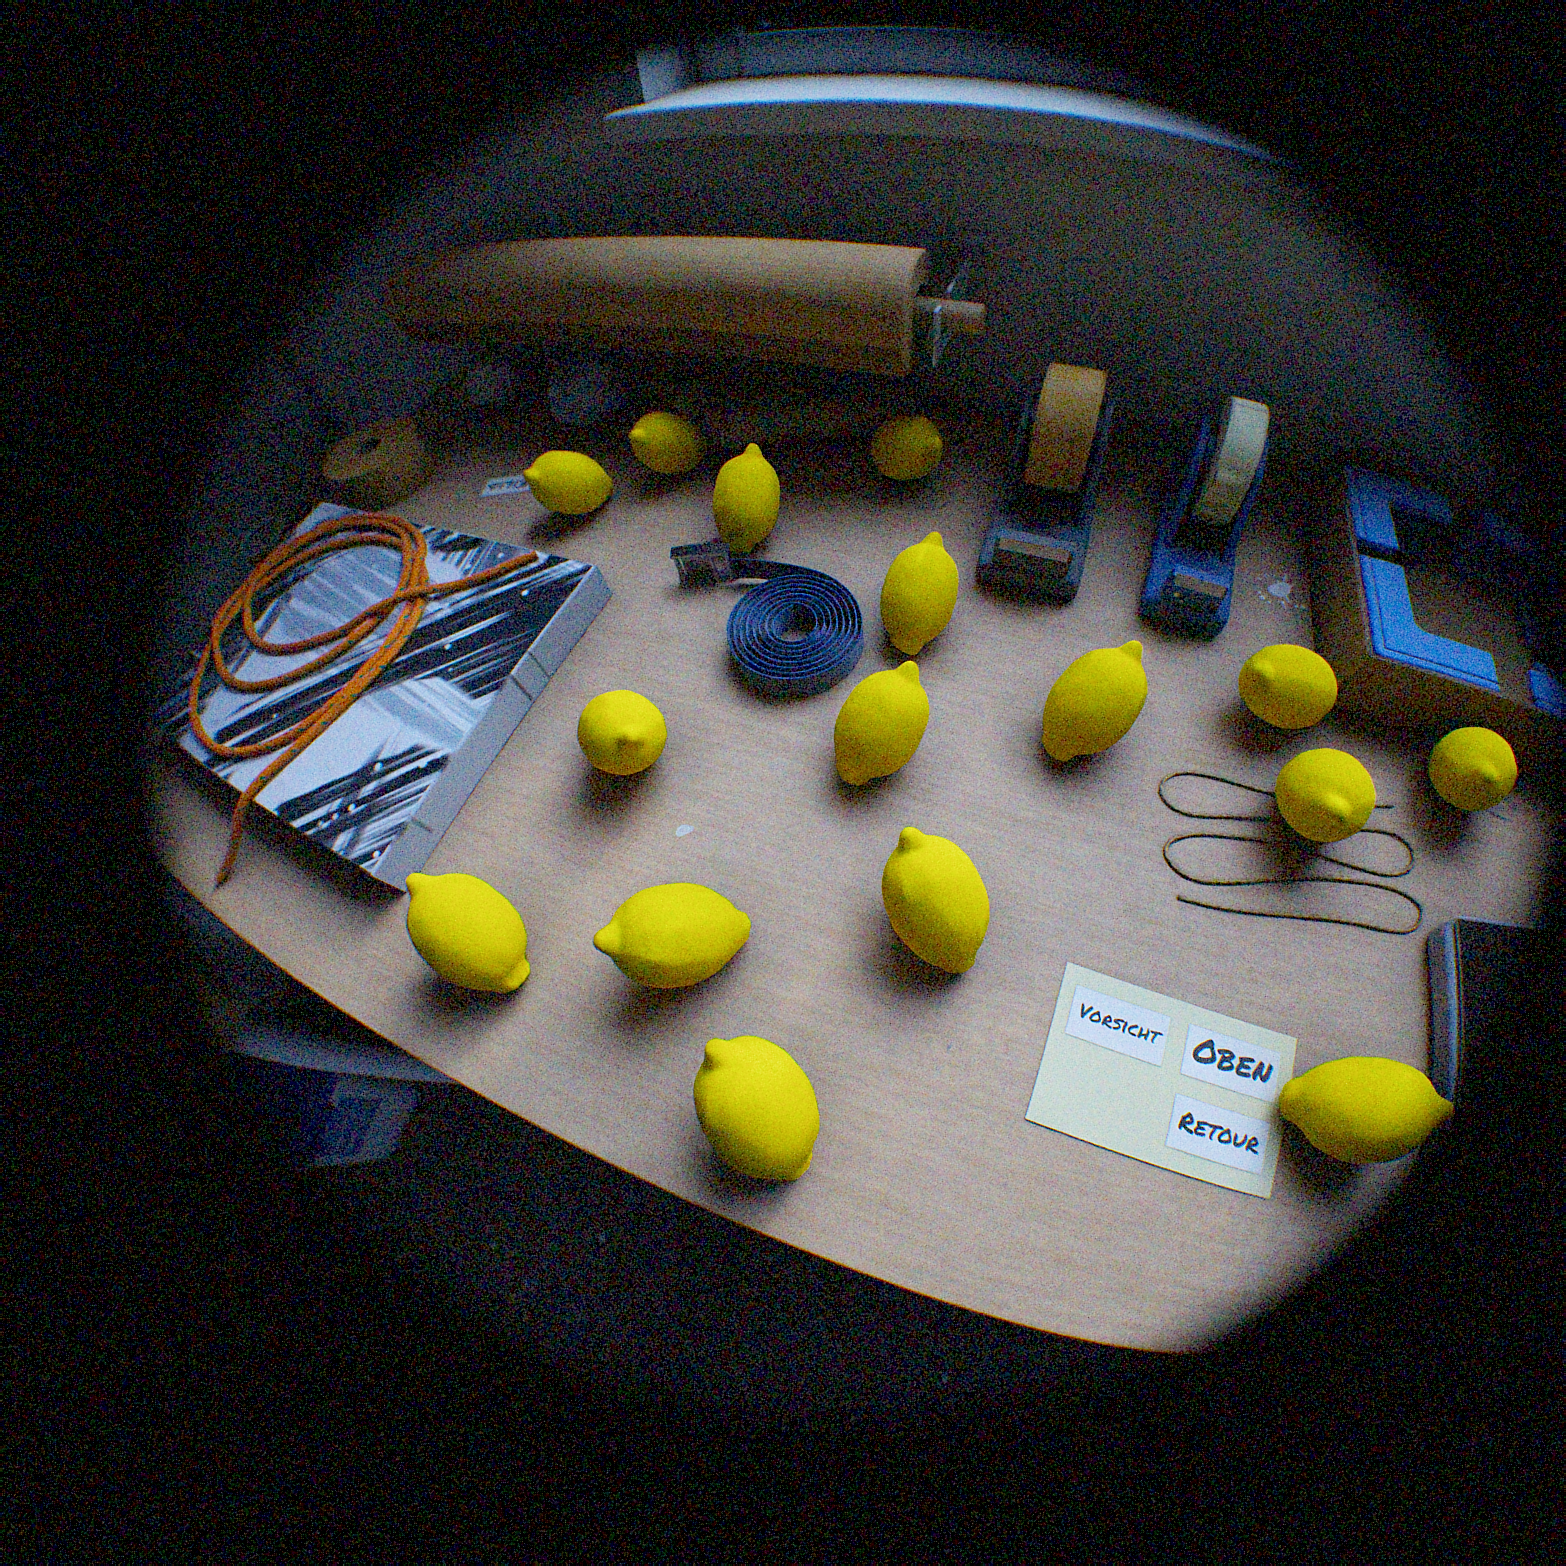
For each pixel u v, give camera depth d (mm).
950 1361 876
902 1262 307
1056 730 428
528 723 498
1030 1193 321
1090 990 373
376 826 413
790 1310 931
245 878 438
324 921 419
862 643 510
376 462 629
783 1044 369
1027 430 519
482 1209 1017
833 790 453
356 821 415
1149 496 595
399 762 439
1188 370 565
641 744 411
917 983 383
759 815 446
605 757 411
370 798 424
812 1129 310
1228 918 390
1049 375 481
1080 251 511
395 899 426
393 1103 1043
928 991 380
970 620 526
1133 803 435
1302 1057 343
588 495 589
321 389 987
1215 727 462
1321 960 371
